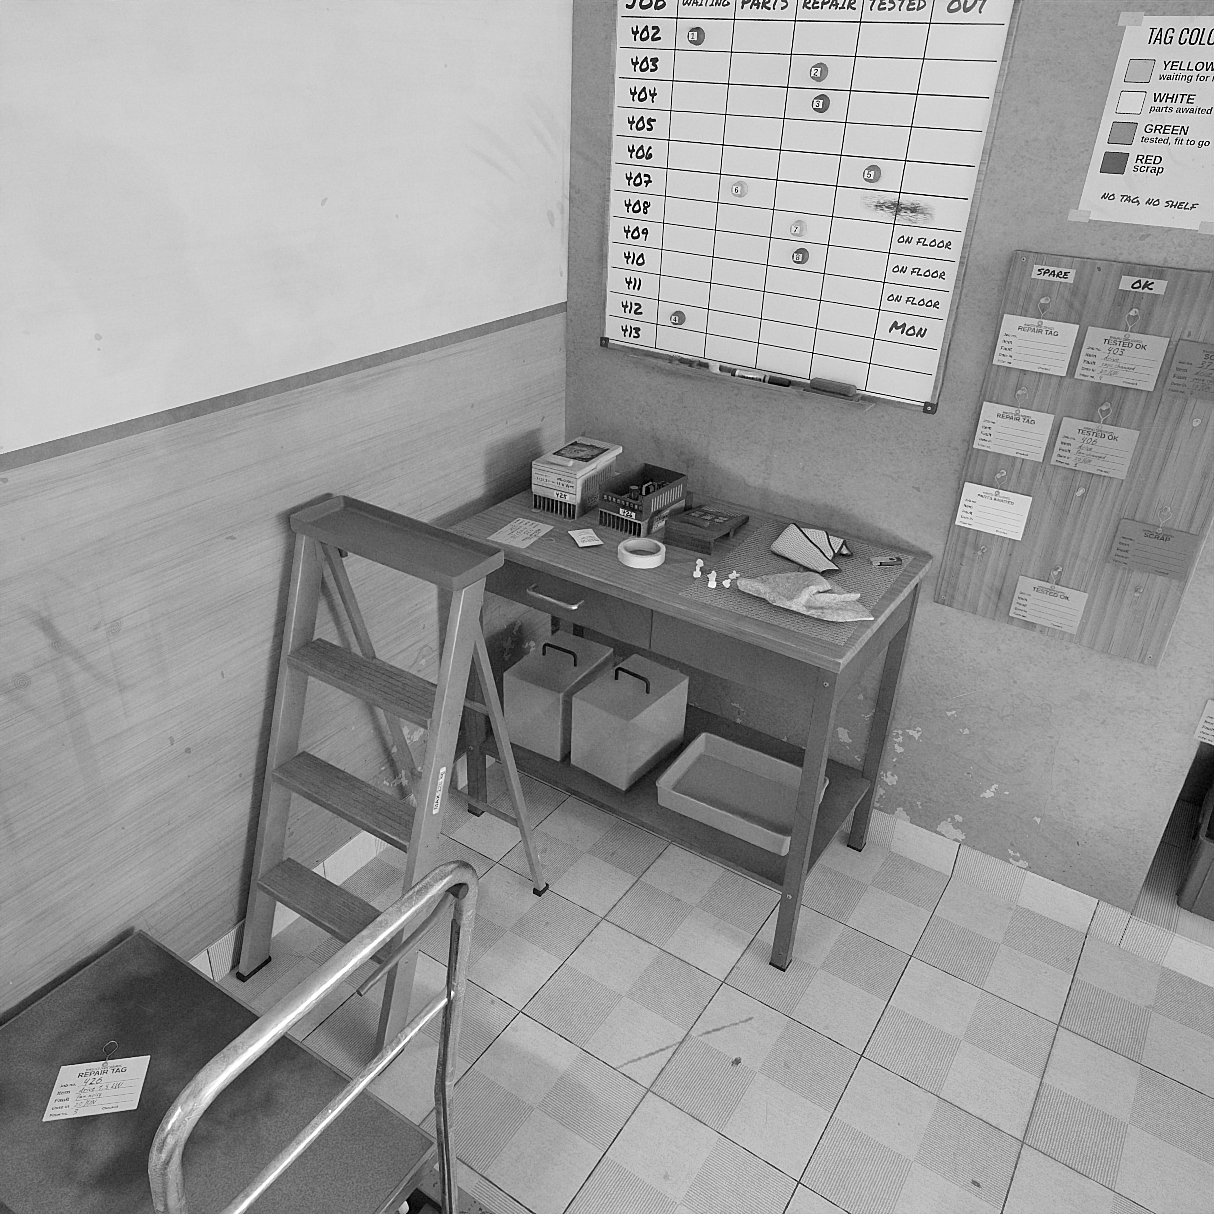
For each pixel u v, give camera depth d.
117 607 1.624
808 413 2.173
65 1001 1.693
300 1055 1.618
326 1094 1.560
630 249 2.240
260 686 1.938
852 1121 1.862
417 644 2.311
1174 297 1.707
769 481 2.290
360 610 2.113
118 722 1.692
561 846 2.466
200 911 1.985
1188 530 1.834
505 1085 1.897
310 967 2.119
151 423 1.577
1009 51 1.703
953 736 2.285
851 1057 1.980
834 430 2.155
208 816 1.926
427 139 1.882
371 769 2.307
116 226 1.440
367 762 2.287
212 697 1.846
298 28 1.591
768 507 2.318
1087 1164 1.812
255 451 1.761
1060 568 1.985
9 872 1.607
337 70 1.673
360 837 2.339
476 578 1.689
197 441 1.656
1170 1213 1.743
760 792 2.332
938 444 2.043
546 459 2.211
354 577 2.067
